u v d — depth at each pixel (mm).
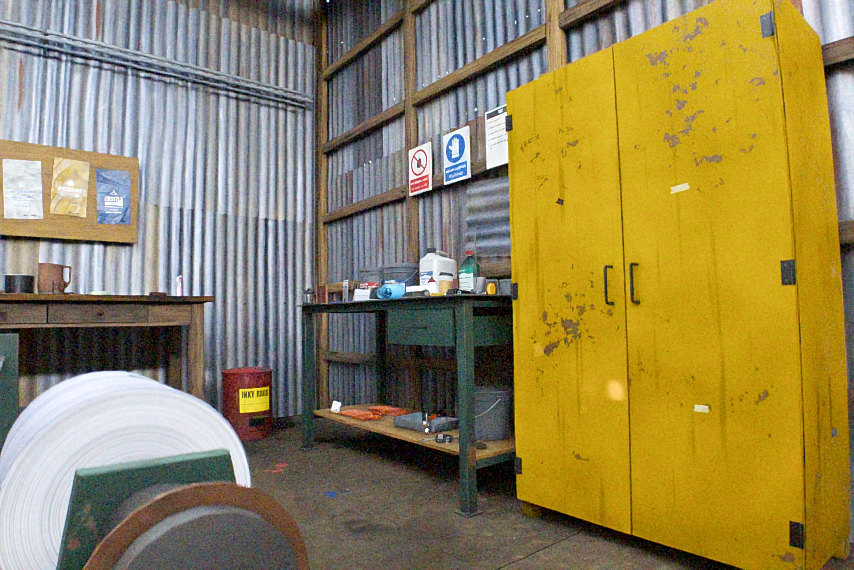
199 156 3630
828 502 1307
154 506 375
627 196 1557
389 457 2712
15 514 525
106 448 583
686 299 1413
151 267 3396
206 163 3654
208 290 3622
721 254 1343
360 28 3825
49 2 3086
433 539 1682
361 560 1538
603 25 2236
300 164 4106
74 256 3116
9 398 850
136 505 455
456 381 2913
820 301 1331
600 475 1606
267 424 3217
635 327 1529
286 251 3999
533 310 1830
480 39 2841
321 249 4079
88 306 2583
